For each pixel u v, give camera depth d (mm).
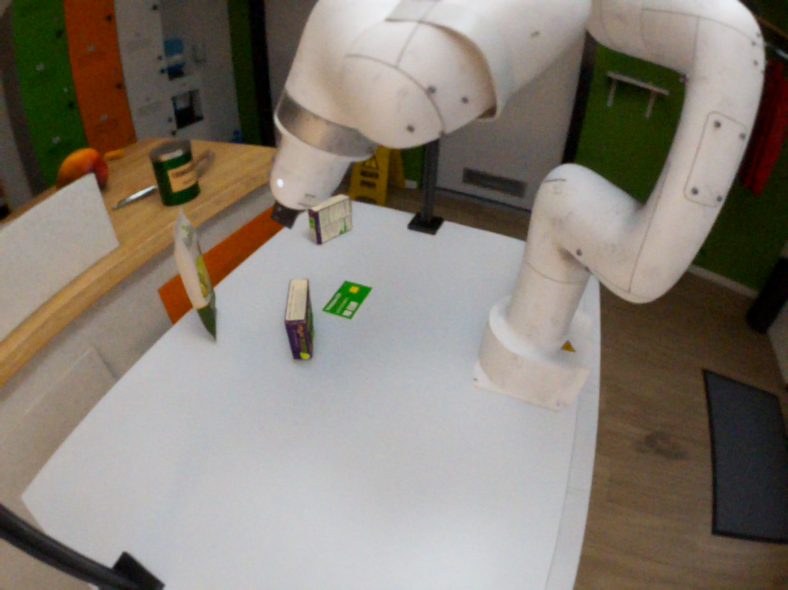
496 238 762
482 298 620
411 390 482
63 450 367
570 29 165
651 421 1328
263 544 326
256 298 608
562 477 386
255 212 859
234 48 2669
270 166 809
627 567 901
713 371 1508
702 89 168
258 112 2989
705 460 1156
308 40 194
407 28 154
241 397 463
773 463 1060
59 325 448
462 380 495
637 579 861
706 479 1091
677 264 243
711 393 1401
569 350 434
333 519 353
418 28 152
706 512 988
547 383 436
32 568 401
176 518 333
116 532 305
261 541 328
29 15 875
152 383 467
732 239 1882
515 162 2473
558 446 417
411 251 716
